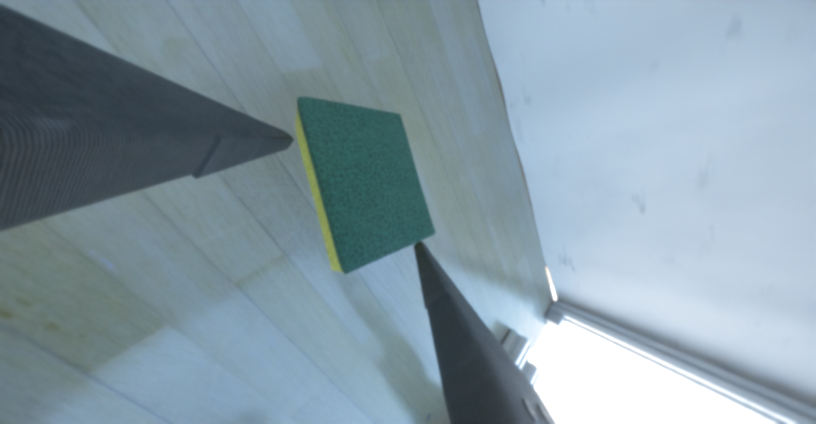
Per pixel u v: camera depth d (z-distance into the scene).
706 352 0.256
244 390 0.135
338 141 0.077
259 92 0.131
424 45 0.202
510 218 0.308
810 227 0.152
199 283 0.120
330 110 0.078
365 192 0.079
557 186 0.294
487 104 0.263
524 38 0.228
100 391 0.101
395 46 0.184
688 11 0.145
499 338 0.308
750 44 0.132
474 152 0.253
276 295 0.142
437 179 0.221
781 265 0.171
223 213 0.124
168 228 0.112
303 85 0.145
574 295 0.380
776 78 0.132
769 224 0.166
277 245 0.141
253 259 0.134
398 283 0.199
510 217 0.308
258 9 0.128
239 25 0.124
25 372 0.090
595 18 0.181
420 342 0.219
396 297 0.199
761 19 0.126
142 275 0.107
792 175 0.147
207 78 0.117
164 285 0.112
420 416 0.225
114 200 0.101
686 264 0.221
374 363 0.189
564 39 0.205
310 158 0.072
